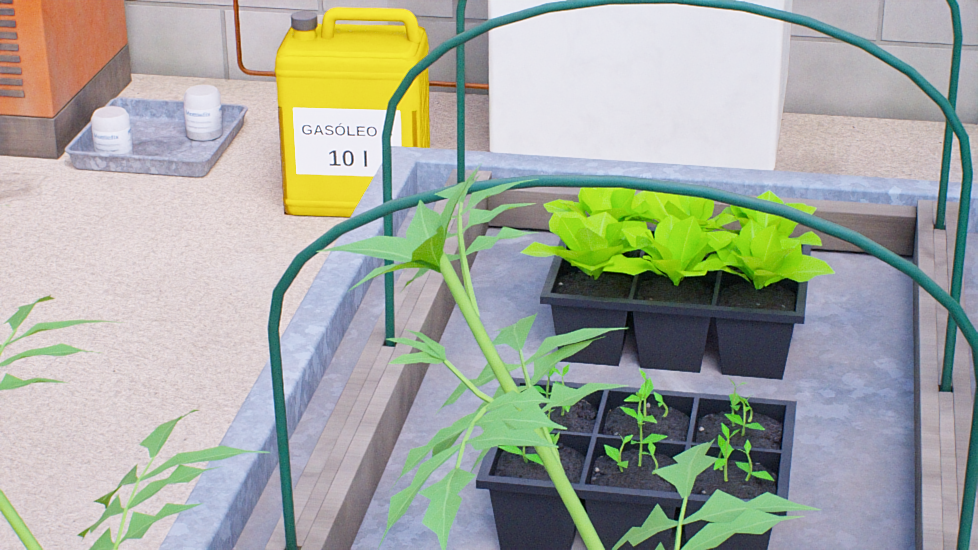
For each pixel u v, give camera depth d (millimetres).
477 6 3843
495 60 3324
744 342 1453
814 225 1024
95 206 3471
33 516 2609
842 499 1323
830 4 3715
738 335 1451
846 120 3789
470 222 819
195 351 3003
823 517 1304
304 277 3220
